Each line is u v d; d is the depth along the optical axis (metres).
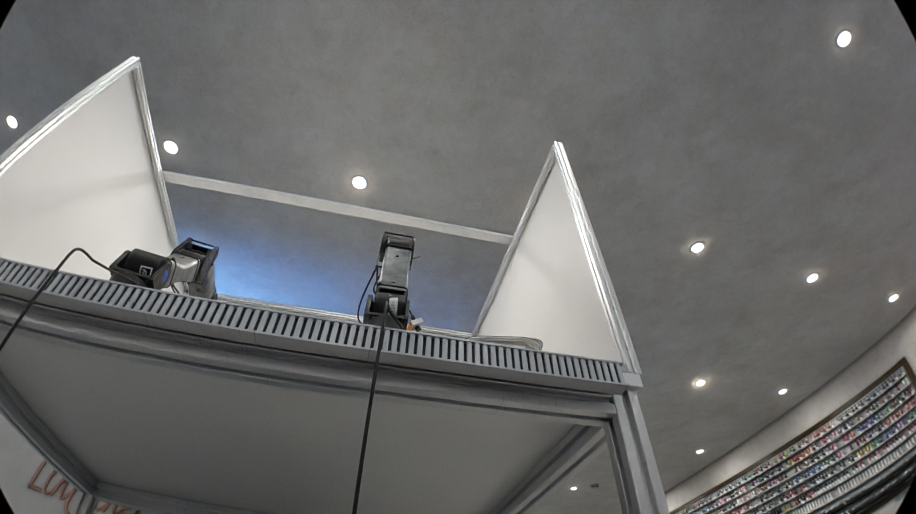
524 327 1.350
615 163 2.186
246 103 1.979
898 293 2.858
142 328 0.589
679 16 1.694
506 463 0.931
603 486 5.363
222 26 1.736
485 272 2.731
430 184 2.285
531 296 1.336
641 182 2.261
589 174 2.233
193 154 2.162
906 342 3.004
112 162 1.142
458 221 2.453
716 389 3.720
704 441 4.483
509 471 0.963
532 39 1.784
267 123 2.051
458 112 2.012
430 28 1.759
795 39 1.718
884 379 3.128
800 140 2.056
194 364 0.601
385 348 0.616
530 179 2.258
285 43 1.795
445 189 2.305
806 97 1.898
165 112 1.999
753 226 2.449
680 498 5.296
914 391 2.808
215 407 0.781
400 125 2.058
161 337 0.596
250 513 1.231
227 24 1.731
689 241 2.537
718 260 2.640
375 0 1.683
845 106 1.911
